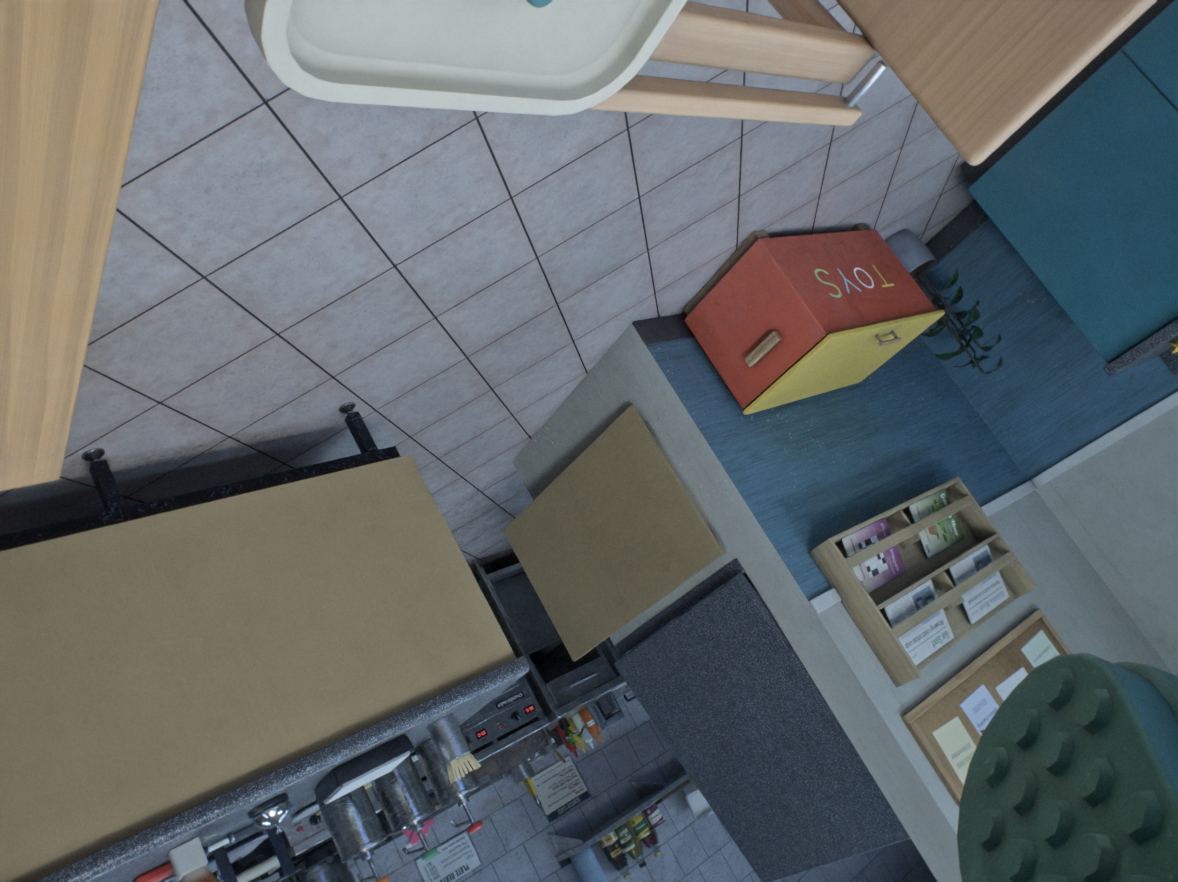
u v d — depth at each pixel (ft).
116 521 6.682
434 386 8.897
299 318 6.756
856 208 10.503
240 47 4.508
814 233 10.508
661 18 1.859
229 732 6.162
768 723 9.761
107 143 1.570
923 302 10.603
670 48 2.117
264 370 7.127
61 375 2.035
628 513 10.437
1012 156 10.360
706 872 17.115
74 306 1.869
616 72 1.954
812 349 9.225
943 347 13.155
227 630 6.515
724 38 2.189
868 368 11.121
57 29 1.359
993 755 0.224
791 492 9.857
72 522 6.522
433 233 6.679
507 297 8.084
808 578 9.244
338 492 7.567
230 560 6.798
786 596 9.242
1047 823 0.194
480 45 1.740
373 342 7.589
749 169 8.330
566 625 11.463
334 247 6.239
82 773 5.616
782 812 10.015
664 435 10.004
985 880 0.208
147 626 6.259
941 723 9.031
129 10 1.387
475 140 6.016
